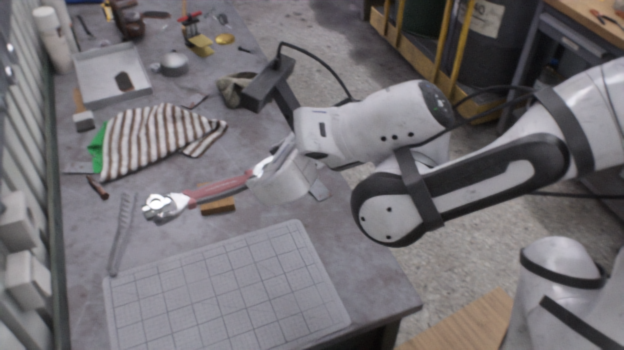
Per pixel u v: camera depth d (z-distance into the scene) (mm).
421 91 617
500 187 537
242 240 1124
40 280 811
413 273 2134
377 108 641
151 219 738
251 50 1708
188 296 1022
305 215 1180
